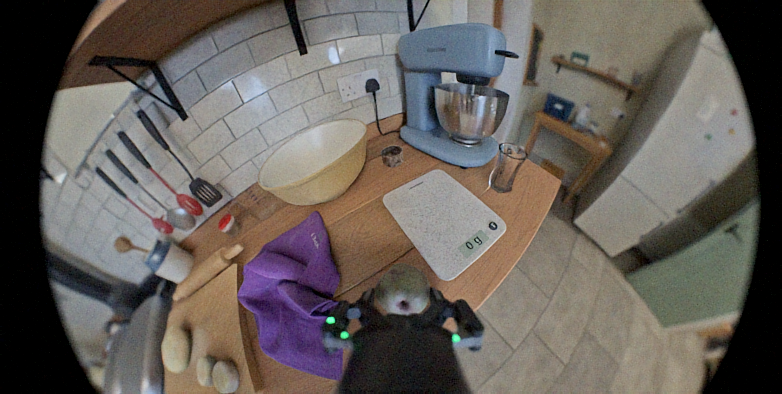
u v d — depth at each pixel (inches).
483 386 18.37
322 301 6.79
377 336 2.68
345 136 16.77
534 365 18.00
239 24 4.88
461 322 4.47
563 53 26.61
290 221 13.48
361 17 10.56
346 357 6.04
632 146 15.51
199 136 8.06
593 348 13.28
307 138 16.16
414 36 10.63
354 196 14.66
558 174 47.44
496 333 26.79
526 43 24.95
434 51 10.50
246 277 6.92
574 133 32.53
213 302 6.71
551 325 23.23
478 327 3.52
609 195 24.09
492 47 7.41
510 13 21.18
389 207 12.37
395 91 19.67
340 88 15.21
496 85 42.18
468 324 3.87
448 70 11.19
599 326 16.20
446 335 3.50
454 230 10.33
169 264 6.51
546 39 28.14
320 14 8.44
